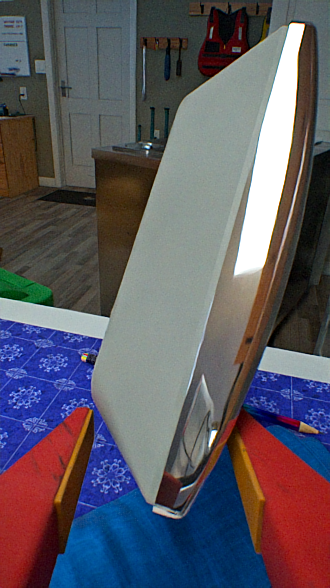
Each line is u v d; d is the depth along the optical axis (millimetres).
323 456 235
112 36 3663
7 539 66
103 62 3789
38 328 364
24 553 63
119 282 1533
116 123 4028
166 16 3396
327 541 66
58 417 270
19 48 3831
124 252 1456
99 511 191
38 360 323
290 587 61
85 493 221
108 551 169
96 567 164
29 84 3982
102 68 3817
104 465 238
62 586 157
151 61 3594
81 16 3638
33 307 405
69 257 2726
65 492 81
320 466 225
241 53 3279
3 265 2571
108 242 1484
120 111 3949
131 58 3615
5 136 3719
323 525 69
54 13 3685
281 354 352
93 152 1350
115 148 1354
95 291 2311
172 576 167
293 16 1810
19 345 340
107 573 162
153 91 3709
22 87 4010
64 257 2723
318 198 1721
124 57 3708
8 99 4112
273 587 70
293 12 1803
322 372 332
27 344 342
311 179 1523
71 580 159
